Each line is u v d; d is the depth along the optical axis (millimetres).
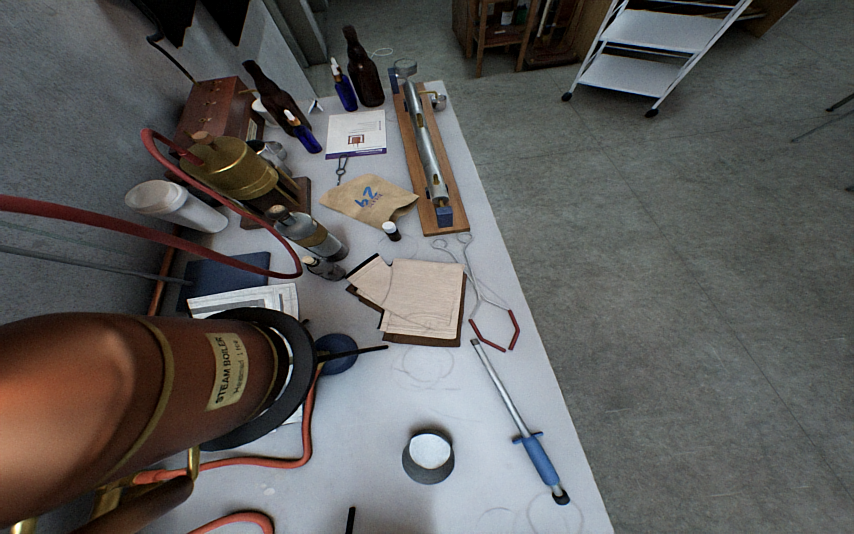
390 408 364
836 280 1105
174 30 622
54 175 377
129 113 501
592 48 1423
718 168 1404
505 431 342
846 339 1008
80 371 102
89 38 463
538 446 317
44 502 92
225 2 791
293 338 223
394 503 319
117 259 428
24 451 88
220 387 146
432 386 372
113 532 116
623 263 1214
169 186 419
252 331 197
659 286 1154
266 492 334
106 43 489
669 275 1172
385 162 575
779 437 896
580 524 298
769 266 1153
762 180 1349
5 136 339
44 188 364
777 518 812
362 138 613
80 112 425
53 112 392
